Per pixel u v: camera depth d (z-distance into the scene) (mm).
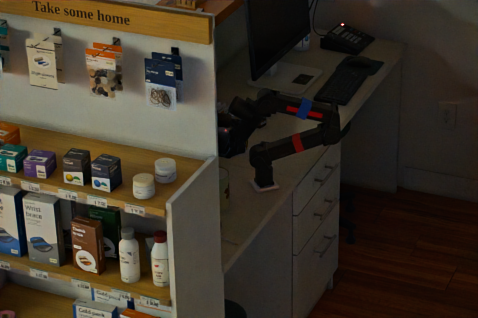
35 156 3637
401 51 5371
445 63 5472
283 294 4649
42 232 3729
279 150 4256
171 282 3578
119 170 3568
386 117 5622
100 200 3537
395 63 5315
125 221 3942
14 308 4135
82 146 3801
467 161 5639
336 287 5112
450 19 5371
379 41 5461
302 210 4512
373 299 5033
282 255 4572
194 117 3659
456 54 5431
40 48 3648
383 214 5618
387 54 5335
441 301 5012
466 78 5462
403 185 5830
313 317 4930
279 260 4587
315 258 4755
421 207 5667
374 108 5627
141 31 3571
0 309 4130
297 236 4511
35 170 3622
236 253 3980
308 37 5361
